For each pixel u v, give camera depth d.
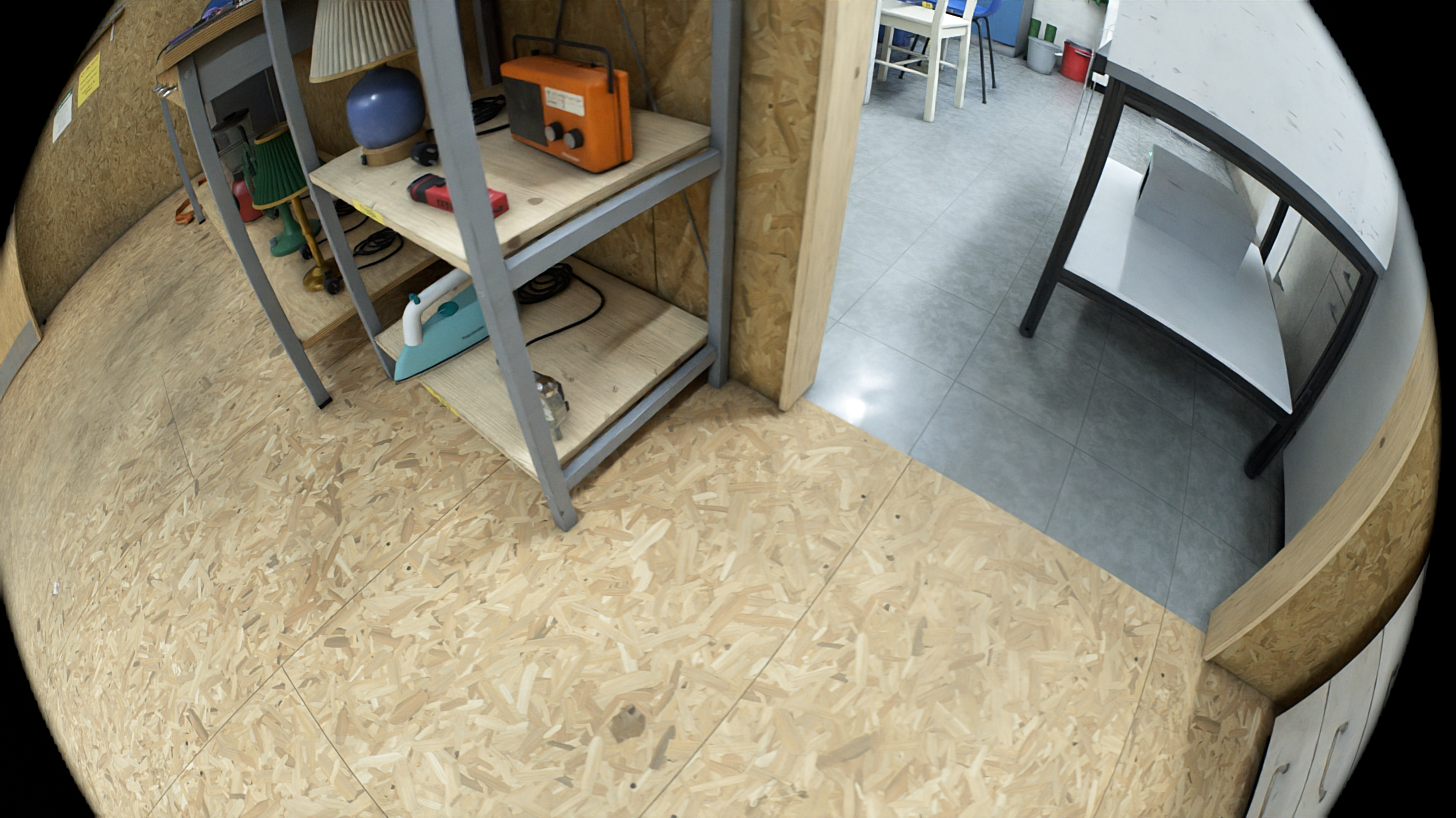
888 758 0.727
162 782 0.547
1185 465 1.056
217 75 0.600
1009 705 0.764
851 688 0.799
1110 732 0.710
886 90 2.529
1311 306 1.095
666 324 1.117
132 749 0.561
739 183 0.877
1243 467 1.047
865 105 2.345
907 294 1.407
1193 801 0.589
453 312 1.023
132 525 0.904
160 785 0.540
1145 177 1.338
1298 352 1.232
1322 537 0.517
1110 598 0.868
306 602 0.851
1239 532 0.931
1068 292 1.454
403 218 0.663
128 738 0.573
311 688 0.752
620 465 1.062
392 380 1.203
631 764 0.726
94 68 1.081
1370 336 0.619
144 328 1.402
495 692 0.785
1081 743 0.707
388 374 1.197
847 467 1.062
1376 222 0.441
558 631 0.854
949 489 1.029
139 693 0.653
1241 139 0.670
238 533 0.928
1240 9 0.479
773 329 1.036
